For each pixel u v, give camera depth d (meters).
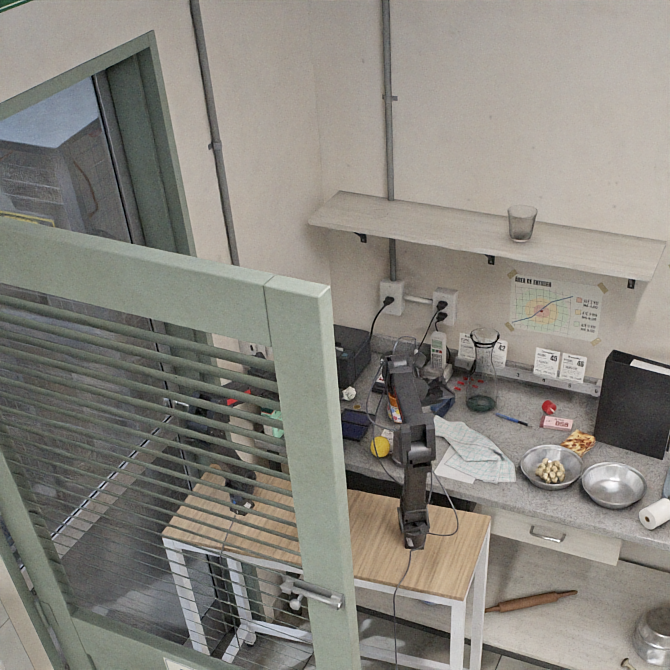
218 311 1.265
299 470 1.412
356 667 1.742
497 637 3.127
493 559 3.405
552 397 2.978
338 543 1.490
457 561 2.458
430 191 2.810
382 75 2.629
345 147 2.824
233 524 2.584
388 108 2.664
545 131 2.553
